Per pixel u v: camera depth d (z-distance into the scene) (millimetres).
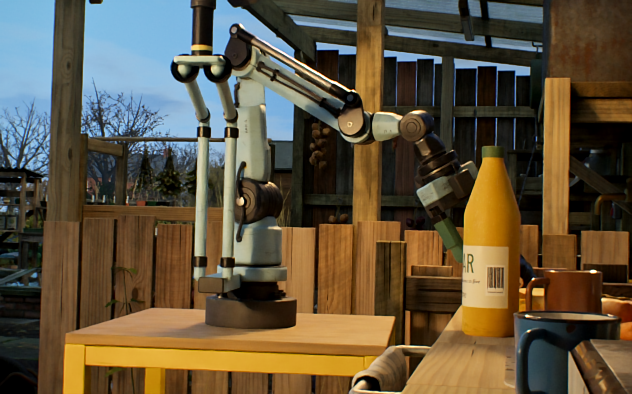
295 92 1691
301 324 1743
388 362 1179
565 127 2824
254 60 1723
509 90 6405
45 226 3100
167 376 3000
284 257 2946
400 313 2026
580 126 3539
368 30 2948
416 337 2058
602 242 2769
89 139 3234
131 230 3044
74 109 3140
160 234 3025
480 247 1397
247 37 1696
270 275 1685
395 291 2030
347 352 1468
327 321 1810
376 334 1613
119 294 3042
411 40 6483
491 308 1389
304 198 6600
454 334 1414
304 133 6600
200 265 1550
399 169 6521
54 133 3131
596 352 558
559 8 2957
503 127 6401
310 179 6636
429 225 6466
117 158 3517
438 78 6498
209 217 3093
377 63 2938
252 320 1654
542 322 799
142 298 3027
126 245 3045
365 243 2900
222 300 1669
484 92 6436
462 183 1568
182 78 1318
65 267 3081
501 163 1424
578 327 789
